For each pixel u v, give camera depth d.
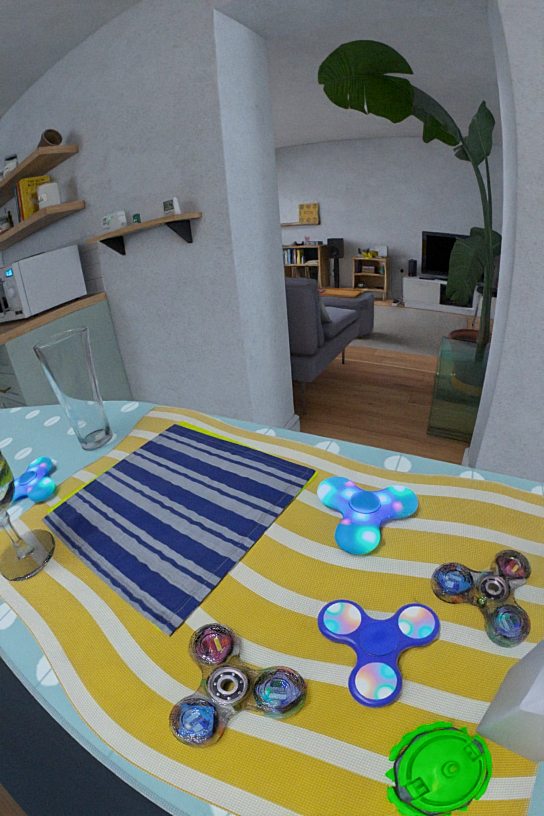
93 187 1.212
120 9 0.593
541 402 0.963
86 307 1.445
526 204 0.687
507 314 0.885
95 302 1.483
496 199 3.439
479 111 1.598
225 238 1.138
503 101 0.663
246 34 0.766
